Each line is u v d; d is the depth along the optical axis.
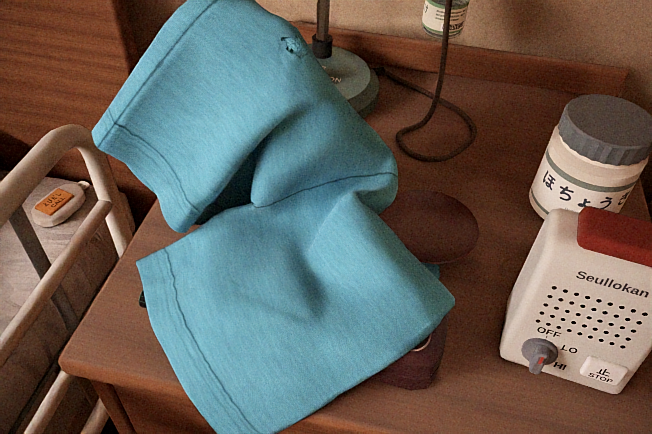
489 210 0.485
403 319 0.350
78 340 0.383
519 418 0.356
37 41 0.696
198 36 0.358
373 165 0.421
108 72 0.707
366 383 0.369
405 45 0.617
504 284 0.430
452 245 0.449
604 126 0.418
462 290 0.424
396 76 0.613
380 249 0.372
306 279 0.373
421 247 0.447
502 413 0.358
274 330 0.350
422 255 0.437
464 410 0.358
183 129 0.382
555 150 0.442
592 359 0.348
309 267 0.382
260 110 0.359
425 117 0.559
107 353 0.377
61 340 0.715
